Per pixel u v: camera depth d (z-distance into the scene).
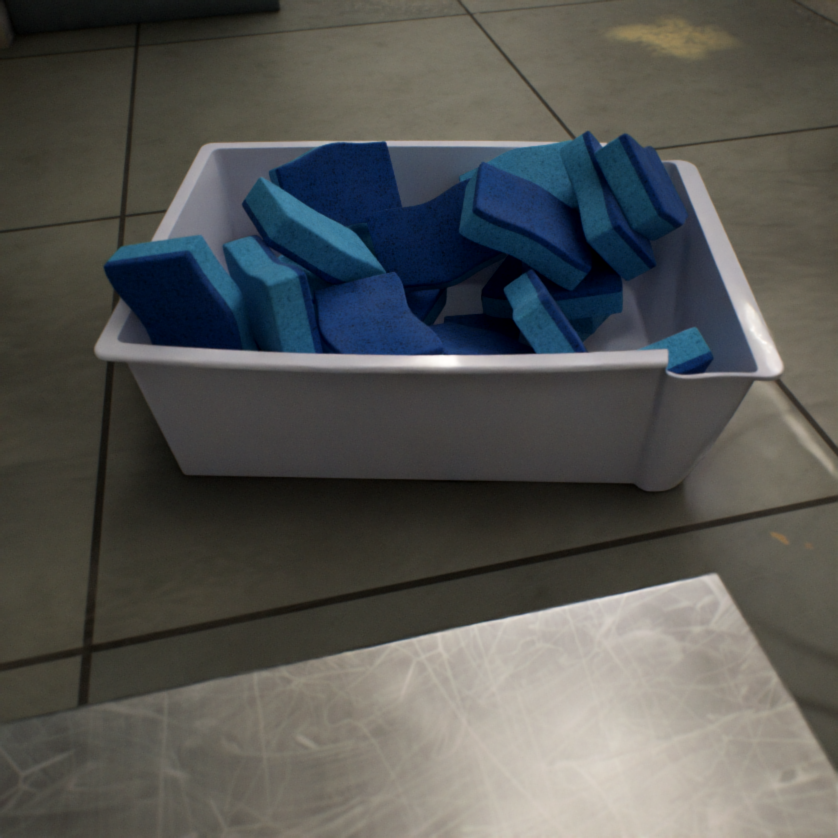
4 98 1.146
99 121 1.083
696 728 0.370
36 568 0.553
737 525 0.567
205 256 0.513
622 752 0.363
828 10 1.347
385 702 0.382
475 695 0.384
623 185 0.582
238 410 0.547
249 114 1.089
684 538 0.560
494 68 1.191
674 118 1.054
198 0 1.363
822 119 1.042
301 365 0.492
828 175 0.934
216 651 0.504
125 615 0.524
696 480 0.598
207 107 1.109
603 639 0.404
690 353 0.545
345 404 0.534
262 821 0.344
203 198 0.680
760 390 0.669
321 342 0.562
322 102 1.114
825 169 0.944
